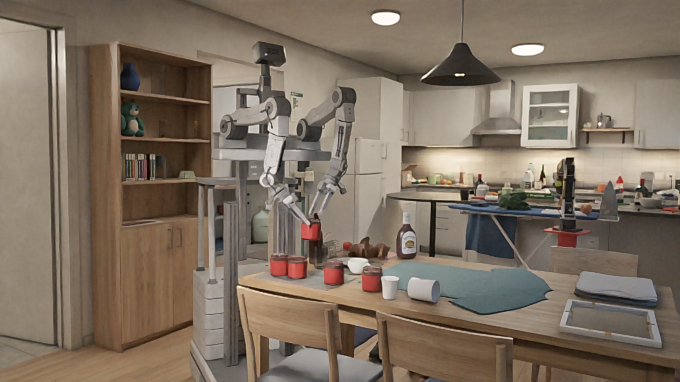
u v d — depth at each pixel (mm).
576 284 1996
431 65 6465
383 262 2497
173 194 3805
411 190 6452
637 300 1869
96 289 3272
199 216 2754
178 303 3531
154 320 3359
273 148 2025
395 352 1482
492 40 5011
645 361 1388
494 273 2284
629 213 3700
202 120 3784
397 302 1825
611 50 5380
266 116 2017
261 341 2143
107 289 3212
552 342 1509
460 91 6466
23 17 2852
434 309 1750
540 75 6297
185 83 3853
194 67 3799
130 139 3168
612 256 2509
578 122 6092
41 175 3213
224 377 2362
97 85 3158
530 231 4245
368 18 4278
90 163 3257
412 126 6826
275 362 2541
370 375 1879
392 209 5974
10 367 2939
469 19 4254
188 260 3591
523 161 6444
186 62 3629
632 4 3763
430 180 6637
